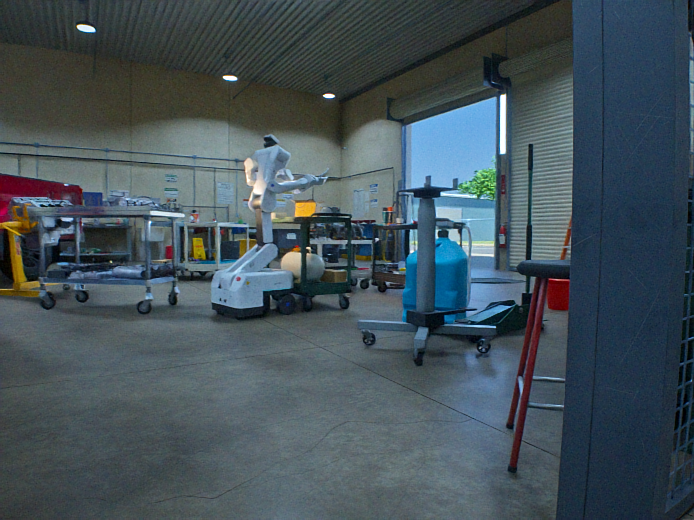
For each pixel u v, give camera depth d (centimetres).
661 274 57.5
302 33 963.4
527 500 113.0
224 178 1248.4
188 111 1186.5
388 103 1129.7
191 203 1204.3
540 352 261.6
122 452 136.7
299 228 1378.6
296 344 280.7
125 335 298.2
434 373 222.6
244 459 134.9
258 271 377.8
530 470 128.1
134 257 1135.0
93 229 1081.2
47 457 131.1
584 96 66.1
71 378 206.2
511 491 117.4
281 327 331.8
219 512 107.8
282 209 1345.8
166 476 123.7
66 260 1052.9
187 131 1188.3
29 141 998.2
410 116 1126.7
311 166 1389.5
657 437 57.9
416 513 108.3
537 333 128.0
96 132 1072.6
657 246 57.9
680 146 56.5
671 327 57.4
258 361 242.0
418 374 221.0
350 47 1027.7
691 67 592.7
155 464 130.2
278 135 1326.6
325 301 463.1
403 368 231.1
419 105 1035.4
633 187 60.4
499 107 883.7
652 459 58.4
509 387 201.1
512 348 271.6
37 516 102.1
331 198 1432.6
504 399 186.2
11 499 108.2
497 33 888.1
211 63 1122.1
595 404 65.7
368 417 168.1
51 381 200.9
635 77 59.4
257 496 115.2
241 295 349.8
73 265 402.4
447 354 258.4
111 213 370.0
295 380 210.9
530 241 331.9
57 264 977.3
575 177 67.9
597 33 63.7
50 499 109.5
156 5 829.0
